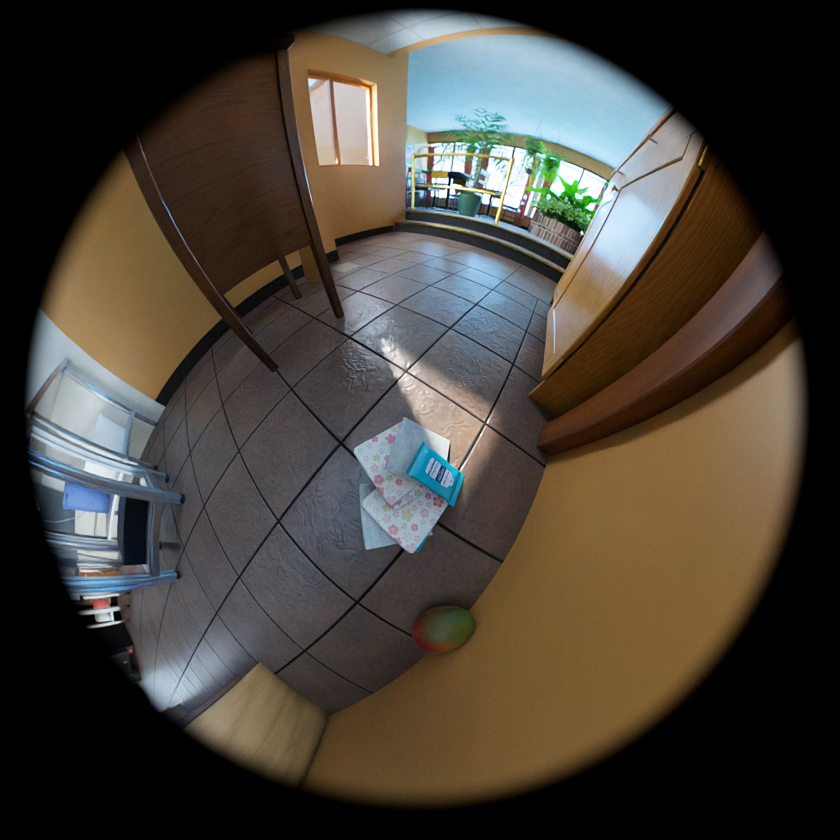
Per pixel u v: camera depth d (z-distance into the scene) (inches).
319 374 20.40
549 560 7.65
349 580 10.68
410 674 5.03
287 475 14.60
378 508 11.86
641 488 4.27
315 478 14.84
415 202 124.05
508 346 24.30
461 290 32.02
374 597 10.08
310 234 12.55
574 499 9.41
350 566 11.36
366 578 10.95
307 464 15.35
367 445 13.94
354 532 12.90
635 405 5.88
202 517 9.93
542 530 10.52
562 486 11.68
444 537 13.08
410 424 15.57
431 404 19.03
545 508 12.04
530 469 15.97
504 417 18.68
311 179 16.32
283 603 8.09
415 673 5.00
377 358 21.78
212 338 23.84
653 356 4.60
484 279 36.69
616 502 5.60
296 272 34.82
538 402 19.45
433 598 10.28
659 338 4.56
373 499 12.24
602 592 2.77
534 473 15.77
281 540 11.49
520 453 16.78
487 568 11.56
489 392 20.10
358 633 7.86
